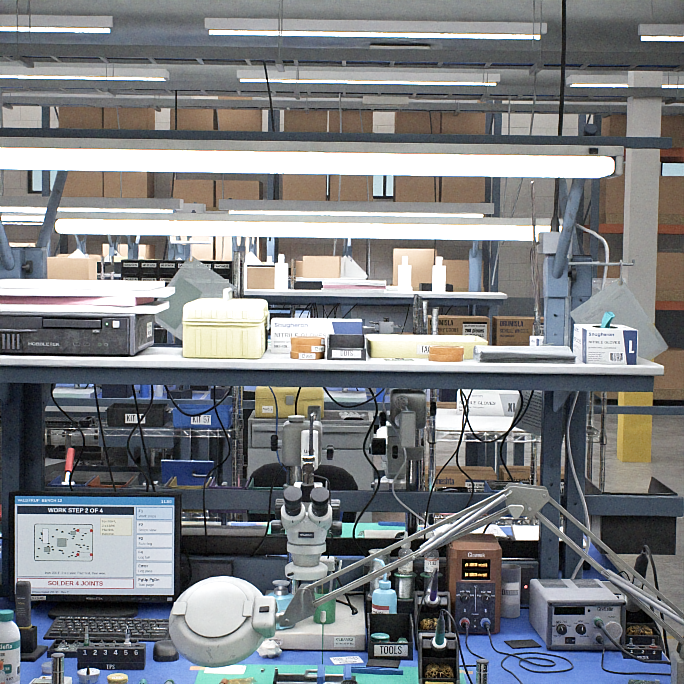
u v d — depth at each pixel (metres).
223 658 3.010
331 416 6.802
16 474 3.768
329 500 3.306
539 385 3.402
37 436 3.815
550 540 3.830
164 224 4.214
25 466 3.821
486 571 3.474
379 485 3.838
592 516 4.062
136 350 3.428
